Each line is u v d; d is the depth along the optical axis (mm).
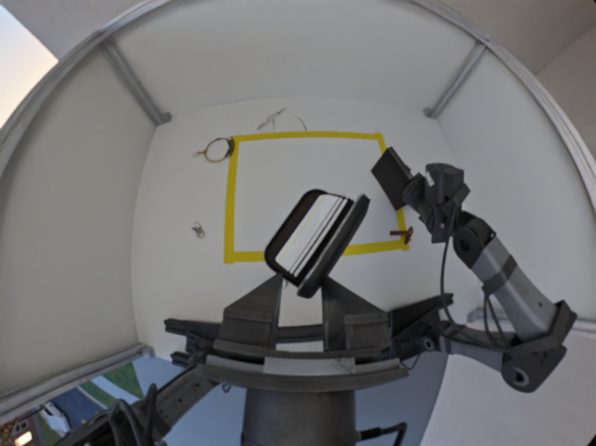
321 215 188
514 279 115
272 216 552
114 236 436
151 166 600
